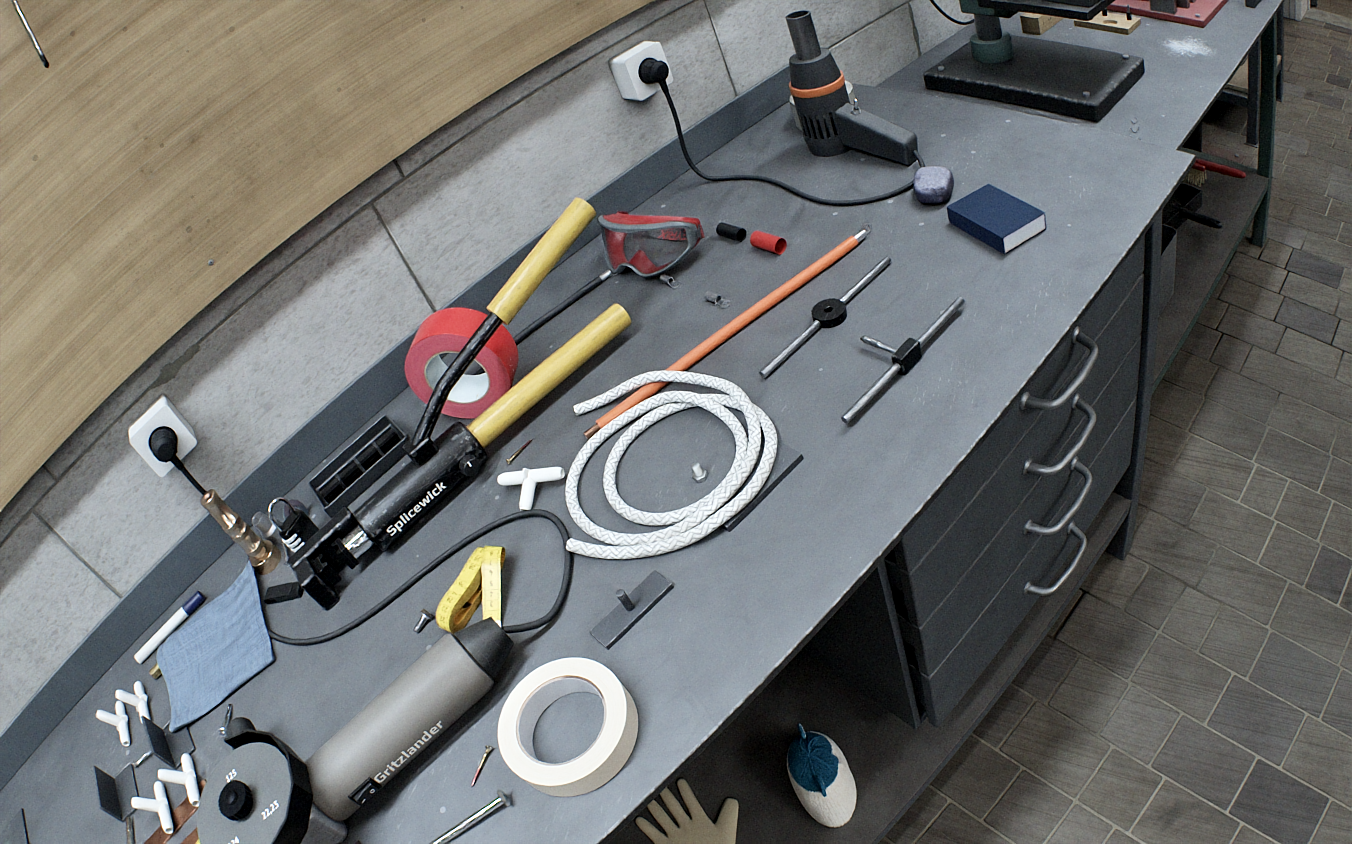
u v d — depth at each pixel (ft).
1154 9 4.603
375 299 3.299
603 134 3.747
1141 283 3.413
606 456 2.798
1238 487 4.973
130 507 2.798
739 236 3.505
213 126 2.438
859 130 3.577
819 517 2.346
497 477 2.899
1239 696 4.018
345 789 1.956
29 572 2.509
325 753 1.992
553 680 2.124
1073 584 4.284
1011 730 4.465
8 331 2.118
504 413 2.945
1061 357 3.000
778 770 4.103
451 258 3.476
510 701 2.110
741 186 3.827
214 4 2.240
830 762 3.672
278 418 3.174
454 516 2.827
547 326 3.484
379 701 2.077
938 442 2.397
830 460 2.481
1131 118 3.806
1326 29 9.123
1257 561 4.557
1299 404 5.207
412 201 3.243
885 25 4.714
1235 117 8.039
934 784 4.391
